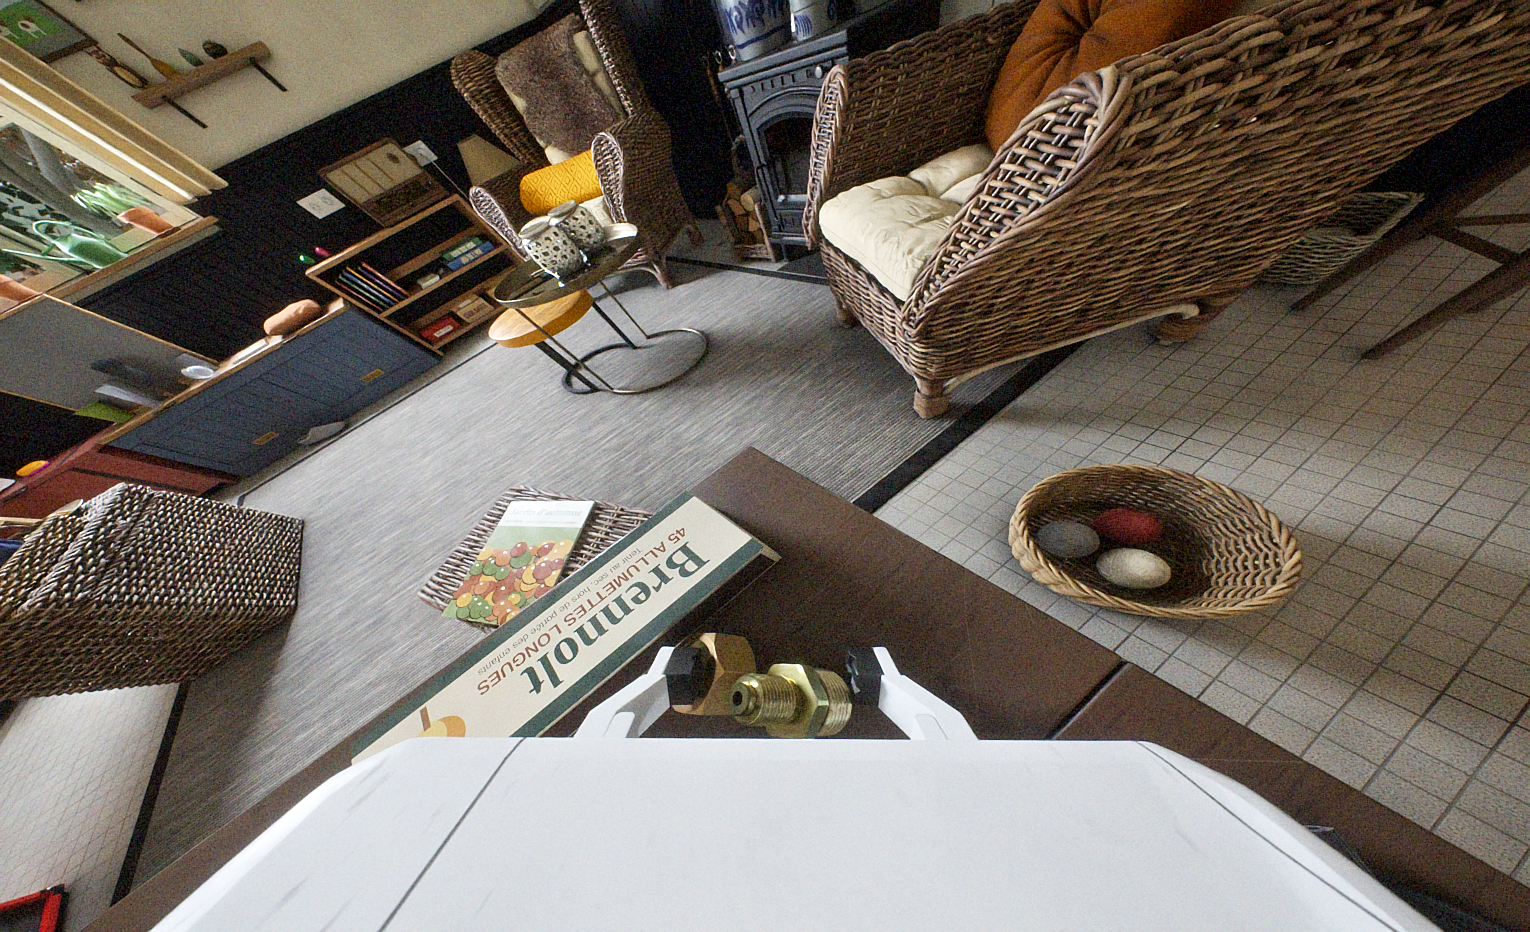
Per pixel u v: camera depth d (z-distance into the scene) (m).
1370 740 0.432
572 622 0.161
